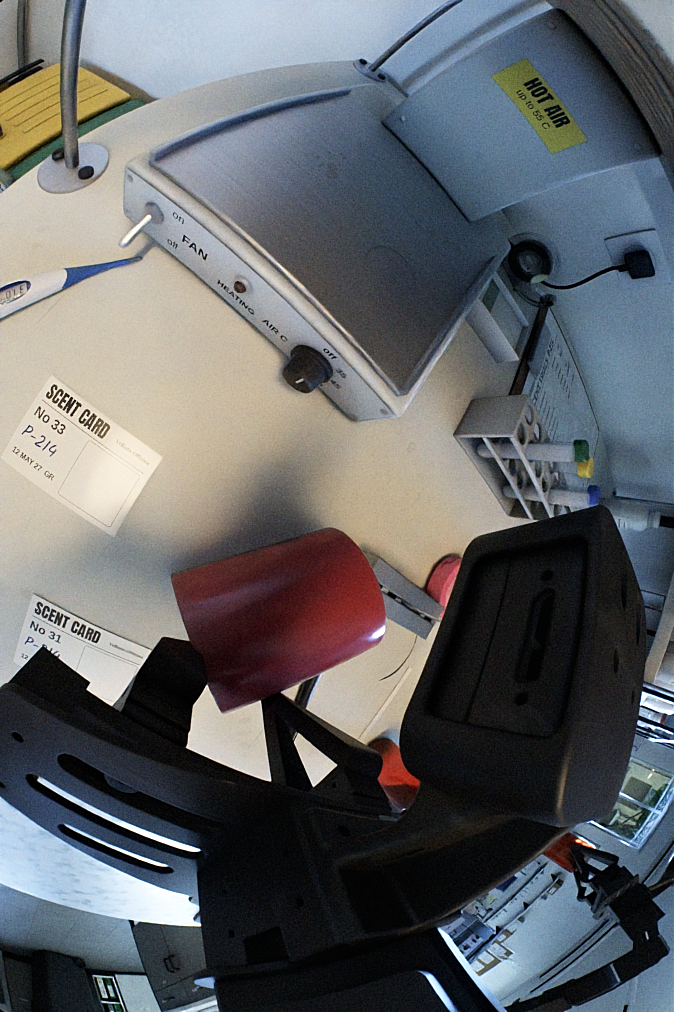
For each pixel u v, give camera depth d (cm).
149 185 9.7
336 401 21.7
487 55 6.3
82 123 21.6
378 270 16.6
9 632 12.9
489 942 102.5
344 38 14.3
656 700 65.8
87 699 5.4
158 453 17.4
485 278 22.5
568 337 44.2
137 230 11.6
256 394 20.1
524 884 262.0
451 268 19.7
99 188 11.4
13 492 12.9
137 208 11.5
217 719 21.2
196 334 17.4
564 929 149.4
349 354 16.9
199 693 8.4
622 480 64.9
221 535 20.1
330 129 13.0
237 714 22.0
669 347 33.0
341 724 27.8
